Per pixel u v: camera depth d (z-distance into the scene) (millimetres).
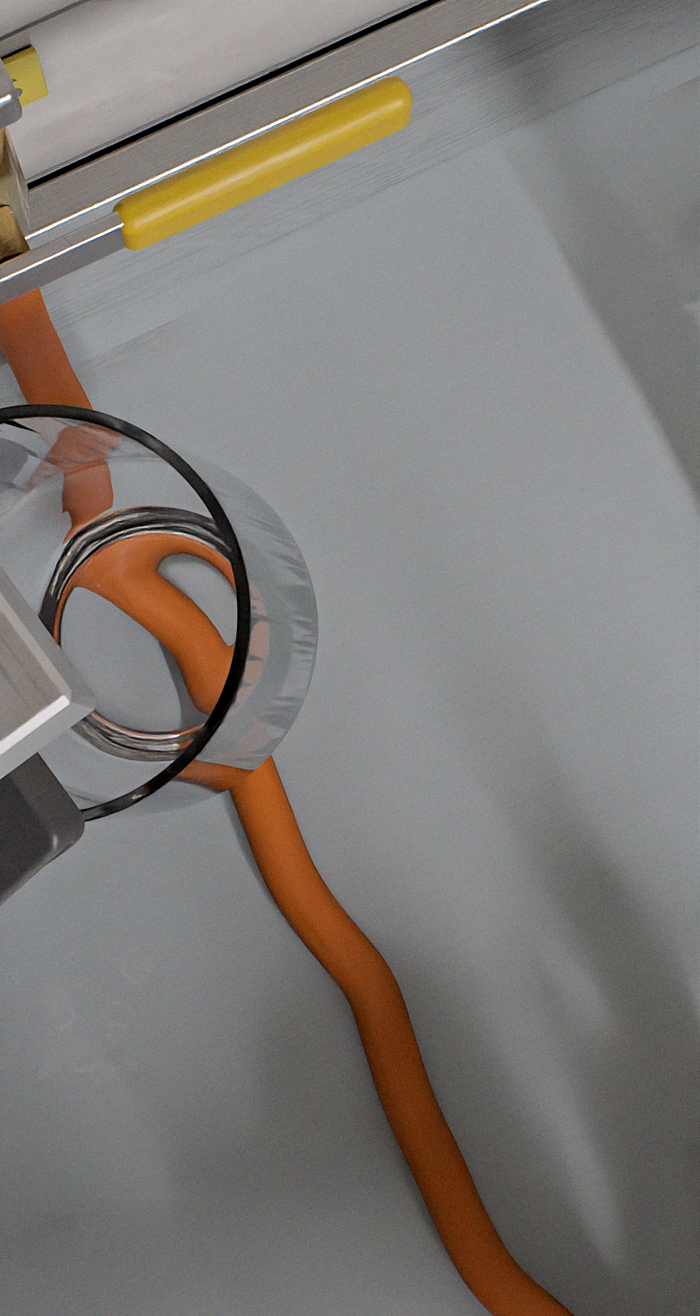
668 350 915
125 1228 875
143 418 911
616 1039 884
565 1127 880
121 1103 881
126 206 664
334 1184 877
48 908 889
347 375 914
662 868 891
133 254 870
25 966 887
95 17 734
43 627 566
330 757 896
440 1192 863
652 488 908
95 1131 880
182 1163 878
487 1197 877
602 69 908
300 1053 883
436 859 892
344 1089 881
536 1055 883
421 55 825
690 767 896
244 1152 879
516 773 895
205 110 822
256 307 917
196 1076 882
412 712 898
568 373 914
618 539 906
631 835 893
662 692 899
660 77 928
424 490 908
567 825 893
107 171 819
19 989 886
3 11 706
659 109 926
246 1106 881
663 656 901
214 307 917
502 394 913
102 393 913
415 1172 867
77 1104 881
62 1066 882
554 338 915
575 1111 881
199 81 808
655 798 894
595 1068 882
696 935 888
